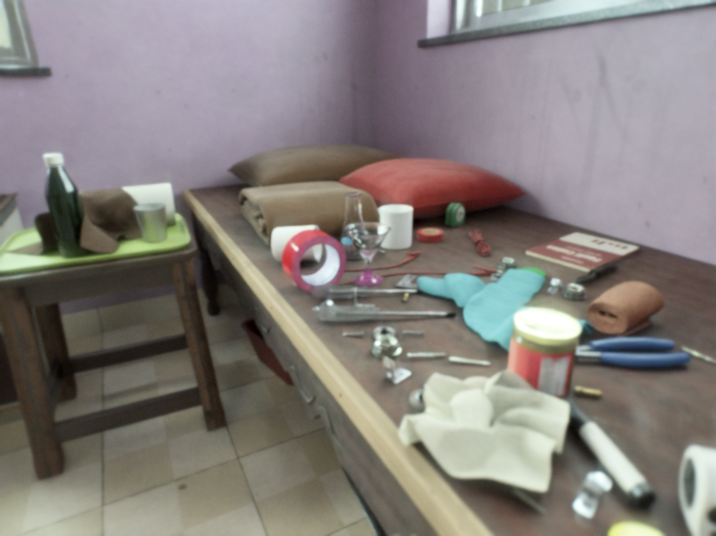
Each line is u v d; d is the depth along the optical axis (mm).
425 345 665
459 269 941
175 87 1654
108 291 1061
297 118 1889
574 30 1136
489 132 1453
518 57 1301
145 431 1268
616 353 611
